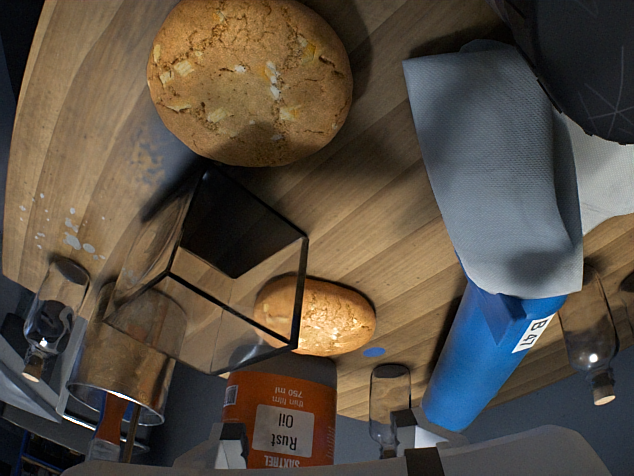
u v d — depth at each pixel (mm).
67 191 248
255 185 238
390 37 170
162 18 165
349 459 678
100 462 132
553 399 430
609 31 72
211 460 160
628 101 84
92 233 279
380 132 208
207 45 153
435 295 307
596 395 219
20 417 1492
